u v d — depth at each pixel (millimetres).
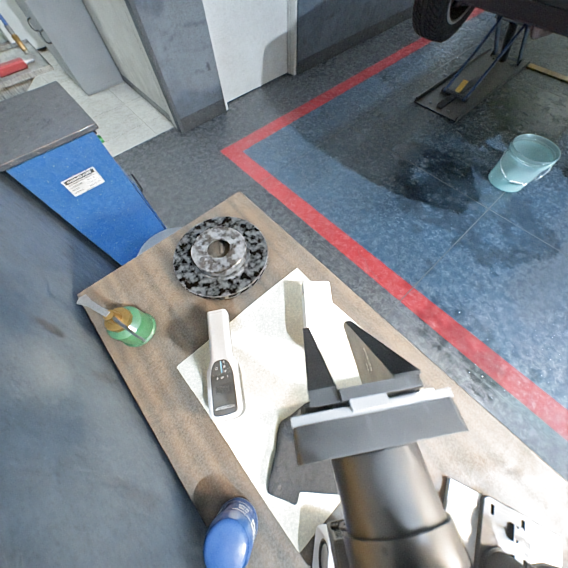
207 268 624
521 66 2753
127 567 288
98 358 549
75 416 379
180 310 623
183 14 1793
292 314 611
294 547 427
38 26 2290
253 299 633
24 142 806
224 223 719
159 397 536
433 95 2534
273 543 430
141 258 694
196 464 482
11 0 2748
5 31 2850
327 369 174
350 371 549
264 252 672
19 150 789
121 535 309
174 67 1965
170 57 1906
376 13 2954
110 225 1131
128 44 2053
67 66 2452
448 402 149
